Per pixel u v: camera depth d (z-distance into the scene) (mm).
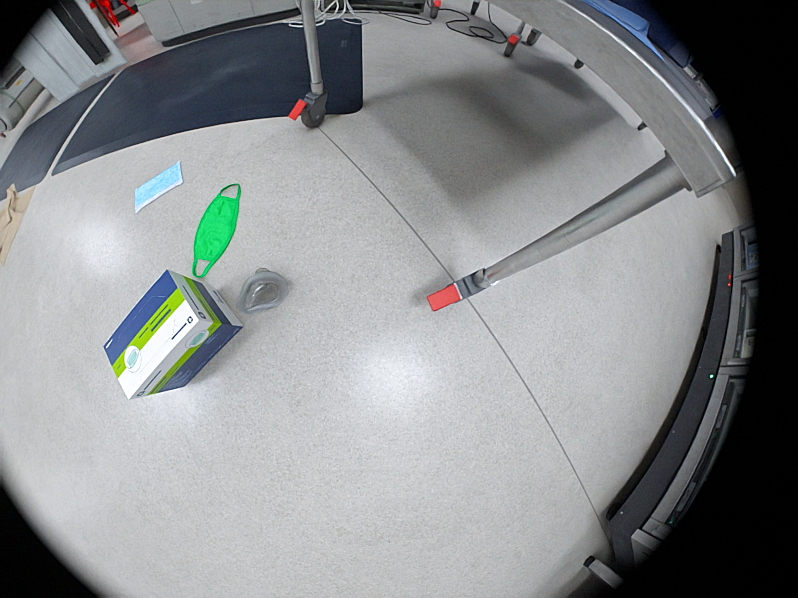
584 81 763
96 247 471
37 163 600
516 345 416
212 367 403
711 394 229
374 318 431
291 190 502
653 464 261
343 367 408
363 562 296
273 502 335
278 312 433
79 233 485
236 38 736
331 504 337
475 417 381
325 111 531
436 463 359
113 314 424
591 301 438
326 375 404
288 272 453
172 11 600
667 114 51
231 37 745
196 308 300
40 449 297
